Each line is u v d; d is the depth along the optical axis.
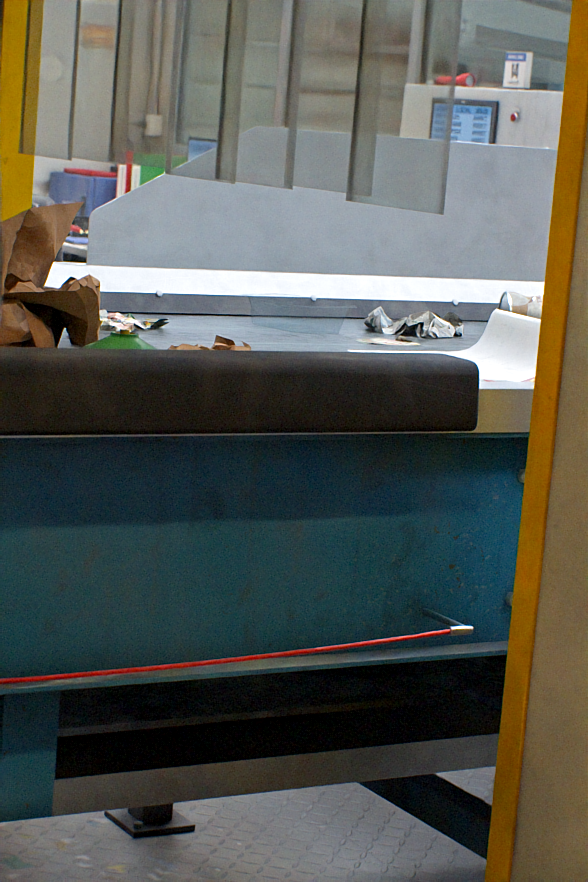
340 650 2.182
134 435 1.970
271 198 3.509
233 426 1.990
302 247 3.558
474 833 2.703
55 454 1.971
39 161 8.111
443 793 2.782
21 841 3.446
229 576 2.095
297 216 3.541
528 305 3.535
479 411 2.174
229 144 3.449
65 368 1.894
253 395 1.998
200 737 2.423
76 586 2.007
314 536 2.139
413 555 2.209
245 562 2.102
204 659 2.097
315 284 3.573
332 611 2.168
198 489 2.058
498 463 2.245
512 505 2.265
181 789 2.195
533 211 3.796
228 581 2.095
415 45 6.637
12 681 1.898
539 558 2.120
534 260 3.817
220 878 3.354
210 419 1.976
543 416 2.110
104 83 8.193
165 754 2.349
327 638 2.171
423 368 2.100
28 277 2.854
